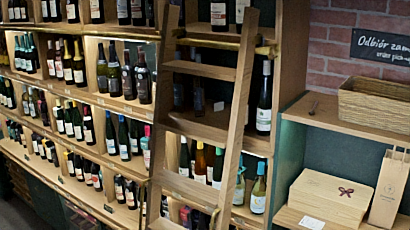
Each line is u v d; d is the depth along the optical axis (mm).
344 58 1469
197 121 1702
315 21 1493
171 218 2075
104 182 2417
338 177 1670
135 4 1726
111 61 1990
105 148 2342
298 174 1748
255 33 1209
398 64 1320
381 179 1370
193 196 1356
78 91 2236
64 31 1967
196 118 1737
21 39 2670
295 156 1633
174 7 1377
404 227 1421
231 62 1829
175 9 1385
